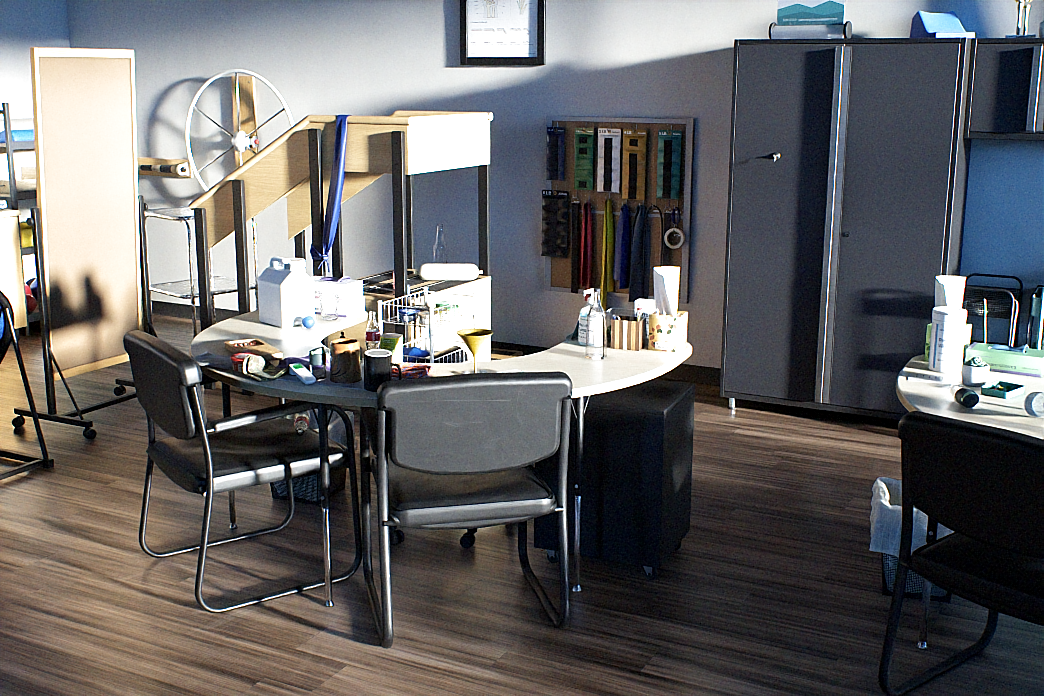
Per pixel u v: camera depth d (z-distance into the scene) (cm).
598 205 675.7
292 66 757.2
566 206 681.7
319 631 371.2
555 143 676.3
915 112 545.6
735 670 348.2
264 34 762.4
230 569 417.1
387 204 744.4
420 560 425.6
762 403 630.2
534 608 387.9
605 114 665.8
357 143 580.3
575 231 683.0
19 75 807.0
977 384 375.0
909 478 313.6
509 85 689.6
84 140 568.2
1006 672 347.8
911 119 547.0
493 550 434.8
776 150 578.3
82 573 413.2
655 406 396.0
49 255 560.4
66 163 560.8
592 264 684.5
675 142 643.0
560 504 362.8
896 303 566.1
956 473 301.4
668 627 375.0
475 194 714.0
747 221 591.8
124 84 584.7
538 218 697.7
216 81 787.6
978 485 297.3
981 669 349.5
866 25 592.9
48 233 557.9
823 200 572.6
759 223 589.2
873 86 551.8
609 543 408.6
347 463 401.7
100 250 587.7
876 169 558.4
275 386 372.2
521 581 408.4
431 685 338.9
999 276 573.5
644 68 650.2
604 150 663.4
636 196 659.7
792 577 412.7
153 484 502.4
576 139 670.4
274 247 792.2
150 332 621.0
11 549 433.6
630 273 664.4
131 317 613.2
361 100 738.3
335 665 350.0
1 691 334.5
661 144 646.8
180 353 370.2
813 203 575.1
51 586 402.7
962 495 301.7
